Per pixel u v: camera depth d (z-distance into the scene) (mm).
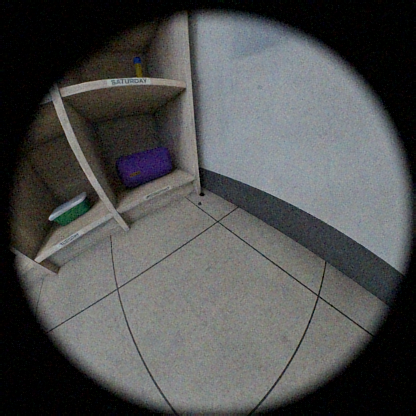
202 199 430
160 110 351
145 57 211
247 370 82
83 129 158
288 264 214
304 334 105
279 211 266
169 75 209
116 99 165
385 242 80
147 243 275
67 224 210
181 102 248
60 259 177
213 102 234
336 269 178
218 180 399
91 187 372
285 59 80
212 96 224
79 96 85
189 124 279
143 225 329
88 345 76
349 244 143
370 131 58
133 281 194
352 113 66
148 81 145
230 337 124
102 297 154
